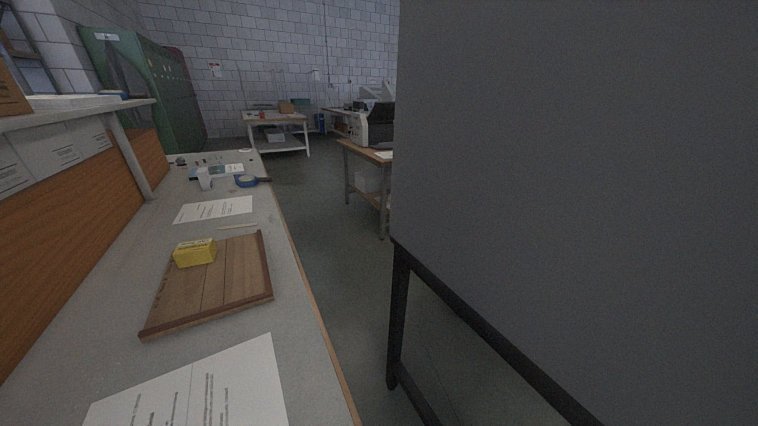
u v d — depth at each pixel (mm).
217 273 689
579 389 336
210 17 5548
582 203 285
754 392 207
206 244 729
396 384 1101
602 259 280
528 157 327
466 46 370
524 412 1044
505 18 313
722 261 207
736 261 200
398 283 784
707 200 206
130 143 1139
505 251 391
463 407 1057
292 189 3306
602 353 302
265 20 6000
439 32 408
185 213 1049
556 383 371
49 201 630
